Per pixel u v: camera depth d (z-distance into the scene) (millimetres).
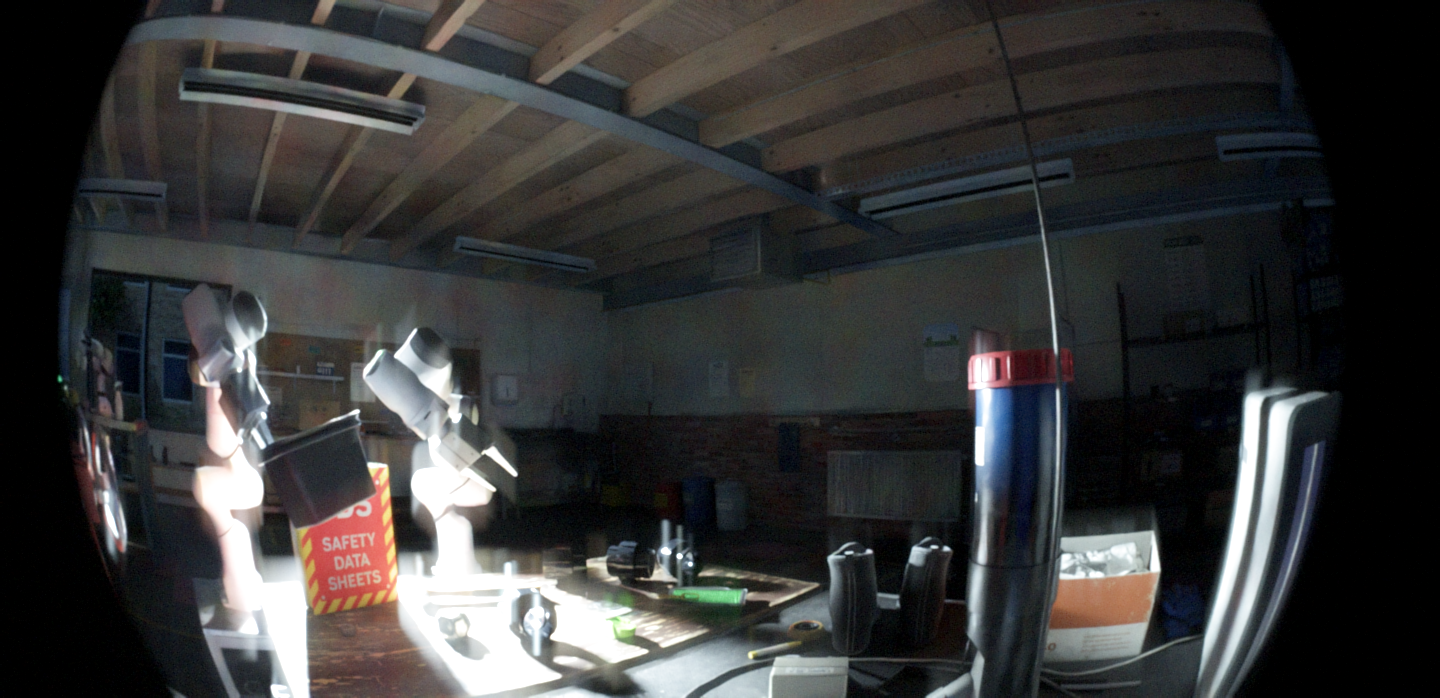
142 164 2588
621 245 5909
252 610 831
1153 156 3058
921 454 4760
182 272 4023
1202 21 1431
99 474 242
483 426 6666
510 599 984
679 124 3450
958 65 2428
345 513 1027
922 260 5155
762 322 6377
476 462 5871
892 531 4966
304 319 5145
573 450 6833
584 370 7824
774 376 6213
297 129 3016
